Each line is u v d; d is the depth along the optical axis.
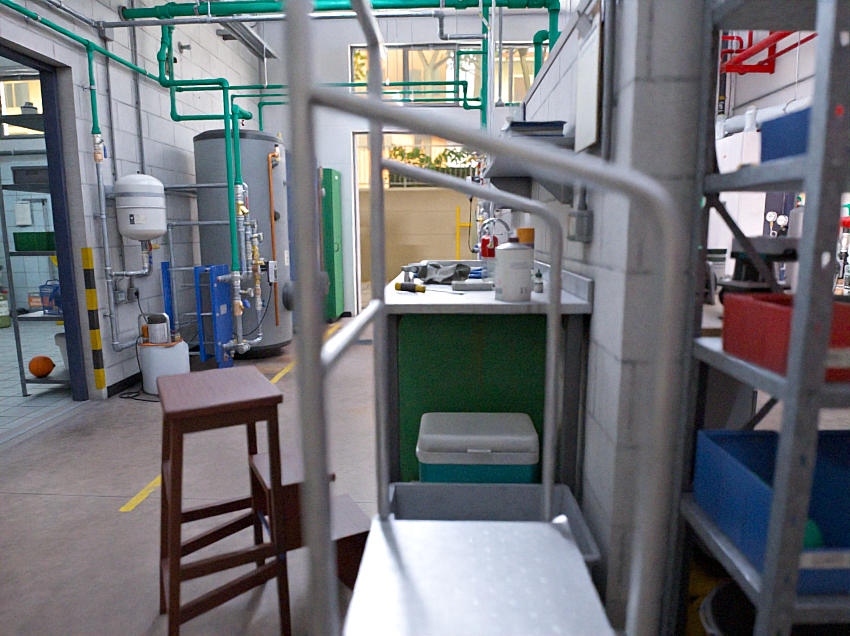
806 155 0.771
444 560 0.985
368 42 0.962
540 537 1.056
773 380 0.854
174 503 1.248
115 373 3.697
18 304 7.112
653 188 0.486
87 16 3.354
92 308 3.457
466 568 0.960
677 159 1.137
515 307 1.451
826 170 0.732
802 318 0.777
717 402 1.912
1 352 5.007
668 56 1.104
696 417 1.247
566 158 0.484
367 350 5.038
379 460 1.103
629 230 1.164
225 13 3.697
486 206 3.553
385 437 1.096
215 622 1.519
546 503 1.107
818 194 0.740
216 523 2.048
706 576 1.473
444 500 1.521
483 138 0.483
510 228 3.373
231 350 4.163
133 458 2.638
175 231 4.530
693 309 1.135
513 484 1.518
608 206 1.304
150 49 4.101
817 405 0.785
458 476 1.657
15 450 2.723
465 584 0.916
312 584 0.560
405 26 6.383
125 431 2.998
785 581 0.867
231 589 1.346
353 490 2.315
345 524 1.585
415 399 1.965
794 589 0.834
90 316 3.466
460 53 4.008
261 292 4.550
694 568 1.510
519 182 2.525
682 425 1.187
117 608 1.570
